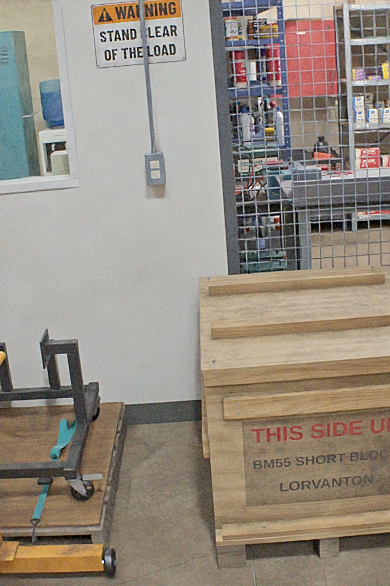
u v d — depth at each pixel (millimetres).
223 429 2237
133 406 3267
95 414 3046
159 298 3124
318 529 2273
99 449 2840
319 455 2261
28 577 2334
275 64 4470
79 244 3060
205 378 2164
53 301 3133
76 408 2724
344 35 5692
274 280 2759
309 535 2277
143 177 2976
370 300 2586
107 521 2495
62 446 2857
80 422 2741
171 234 3043
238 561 2308
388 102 6063
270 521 2332
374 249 5574
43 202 3010
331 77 5915
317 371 2155
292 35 5822
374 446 2251
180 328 3162
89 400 2921
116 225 3035
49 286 3114
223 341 2348
